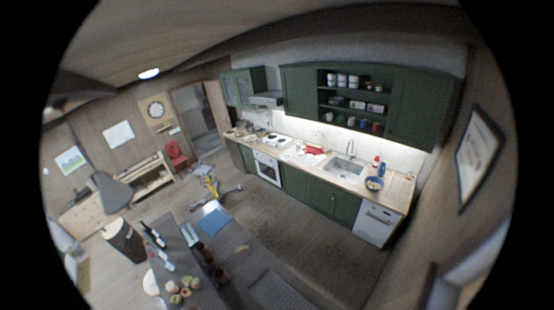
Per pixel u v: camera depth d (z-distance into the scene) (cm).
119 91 244.2
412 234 123.1
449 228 58.1
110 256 195.9
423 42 98.2
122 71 115.3
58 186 179.9
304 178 224.9
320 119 196.3
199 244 124.4
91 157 233.9
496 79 35.0
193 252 120.1
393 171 165.5
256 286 102.4
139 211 291.4
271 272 110.7
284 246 214.8
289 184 261.8
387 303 82.0
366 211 170.1
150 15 38.3
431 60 101.3
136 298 145.7
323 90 180.7
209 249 127.1
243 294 98.0
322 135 234.8
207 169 264.3
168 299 77.5
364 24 62.5
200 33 88.6
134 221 267.9
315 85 169.6
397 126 129.7
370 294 143.4
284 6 64.8
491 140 38.6
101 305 118.9
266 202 288.1
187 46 119.6
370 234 181.5
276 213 265.3
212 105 407.6
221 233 144.5
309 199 241.3
